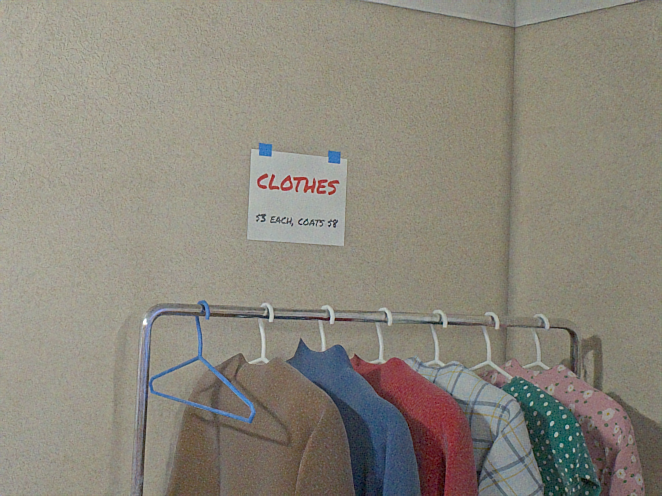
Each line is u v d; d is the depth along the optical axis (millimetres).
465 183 3048
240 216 2748
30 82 2537
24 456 2486
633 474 2419
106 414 2573
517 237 3077
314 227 2834
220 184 2729
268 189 2783
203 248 2700
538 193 3023
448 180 3024
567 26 2982
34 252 2520
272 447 2228
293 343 2793
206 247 2704
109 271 2594
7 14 2522
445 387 2472
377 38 2949
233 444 2354
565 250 2924
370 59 2936
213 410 2229
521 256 3058
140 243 2631
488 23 3111
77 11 2594
